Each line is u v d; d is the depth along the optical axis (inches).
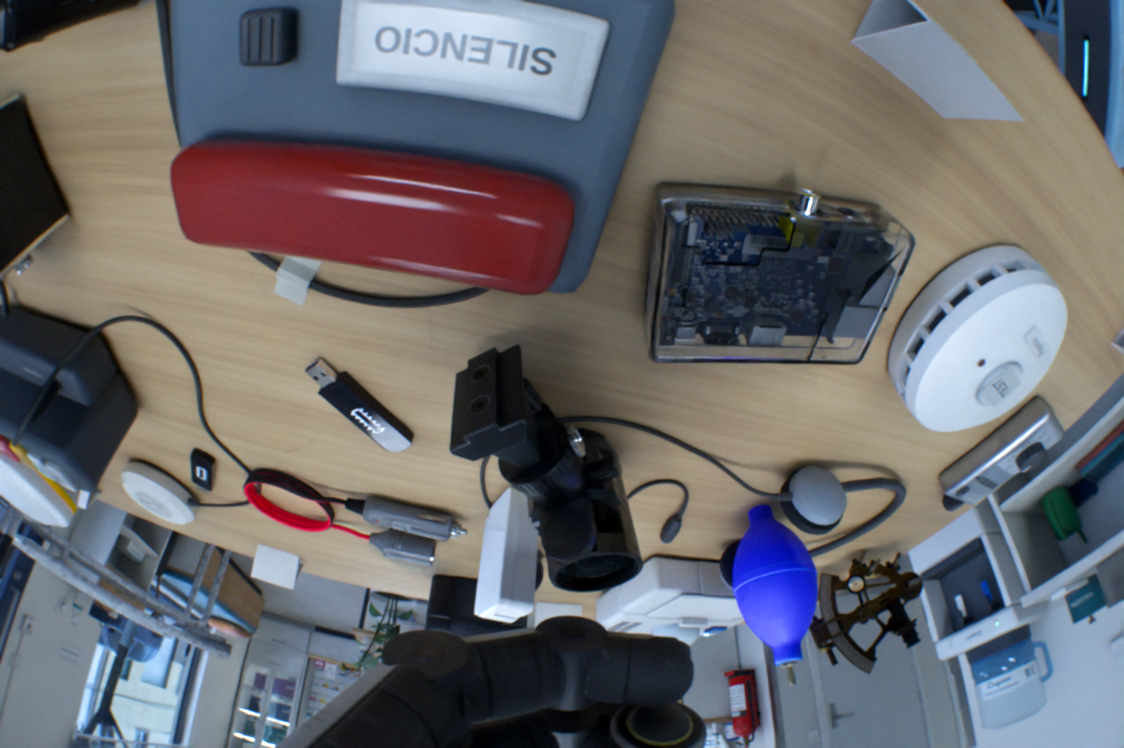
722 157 5.55
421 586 18.23
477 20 2.85
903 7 3.52
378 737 2.69
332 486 12.17
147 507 12.88
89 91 3.79
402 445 10.00
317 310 7.56
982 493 11.01
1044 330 5.44
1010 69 3.62
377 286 7.22
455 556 15.39
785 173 5.62
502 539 10.54
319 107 3.44
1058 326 5.34
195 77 2.94
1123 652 20.27
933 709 82.42
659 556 15.00
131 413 9.14
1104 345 7.17
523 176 3.76
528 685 4.02
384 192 3.50
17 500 7.84
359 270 6.98
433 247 3.89
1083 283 6.00
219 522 15.29
